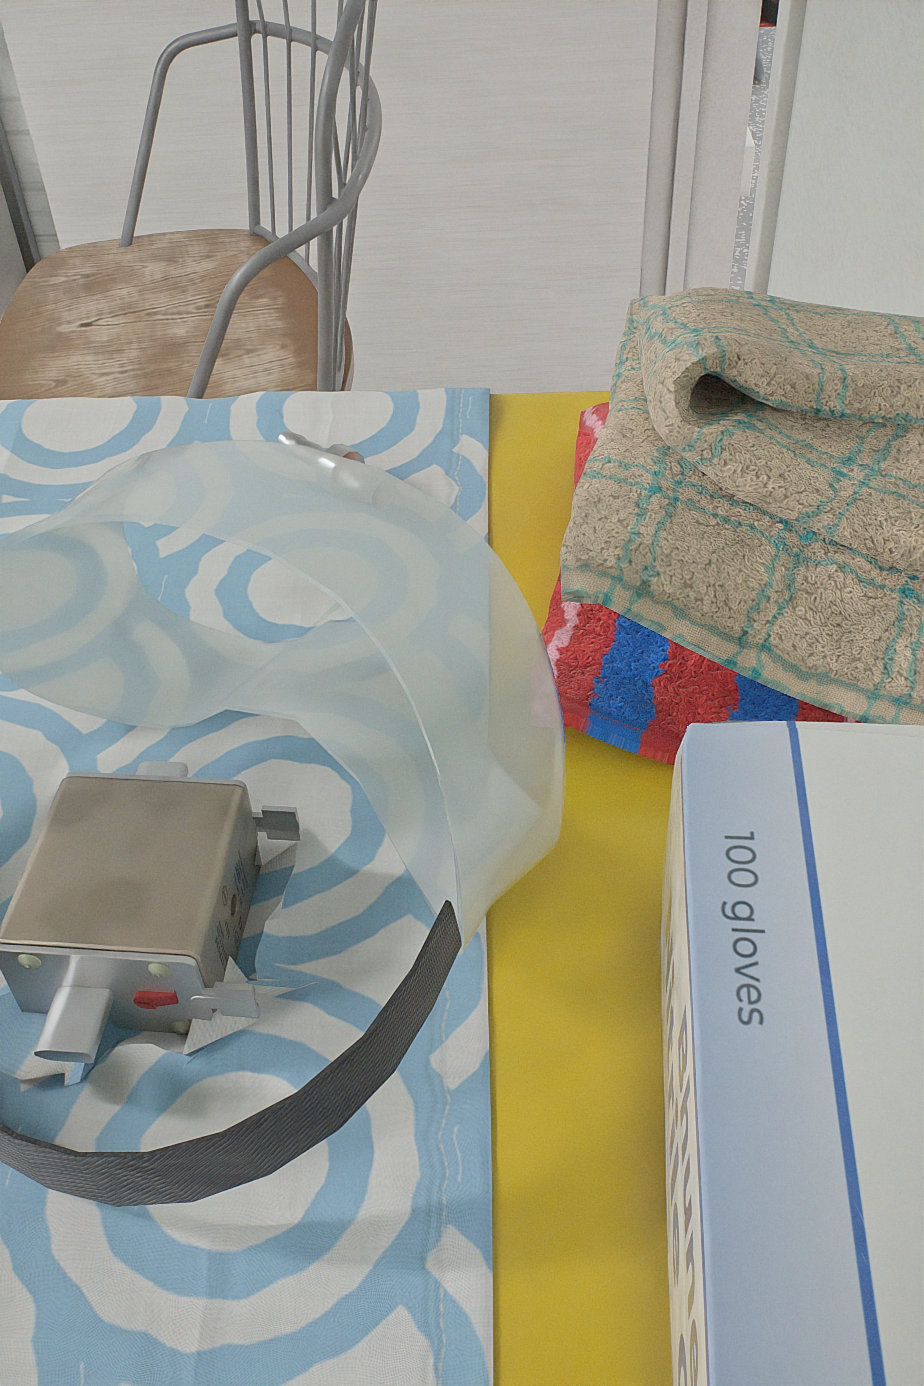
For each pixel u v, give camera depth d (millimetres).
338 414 462
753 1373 177
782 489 330
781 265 1060
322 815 335
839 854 239
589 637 364
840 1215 192
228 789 303
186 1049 281
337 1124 254
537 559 406
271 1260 255
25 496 439
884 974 221
